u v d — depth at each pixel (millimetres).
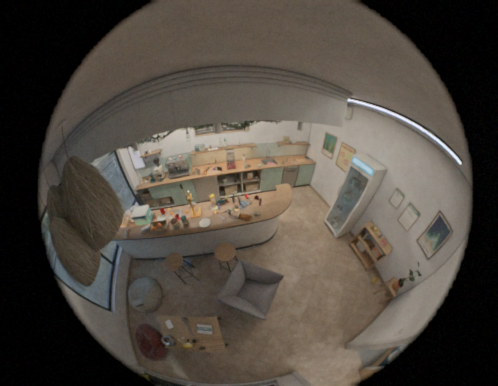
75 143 376
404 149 1229
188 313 1482
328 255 2464
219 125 1132
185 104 790
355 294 1644
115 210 546
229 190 3718
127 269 1715
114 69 130
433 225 683
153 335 772
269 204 2214
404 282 1027
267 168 3528
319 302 1695
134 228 1622
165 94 679
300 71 710
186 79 641
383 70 195
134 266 1913
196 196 3450
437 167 589
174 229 1730
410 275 868
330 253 2496
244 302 1341
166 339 752
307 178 4209
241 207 2342
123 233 1494
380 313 1031
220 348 869
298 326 1384
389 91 362
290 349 1028
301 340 1149
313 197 3982
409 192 1260
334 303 1615
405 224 1331
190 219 1904
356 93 880
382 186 1873
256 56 483
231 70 680
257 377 543
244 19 139
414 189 1146
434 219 673
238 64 635
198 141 3142
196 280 2028
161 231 1629
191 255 2361
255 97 910
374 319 998
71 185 199
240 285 1569
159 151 2760
